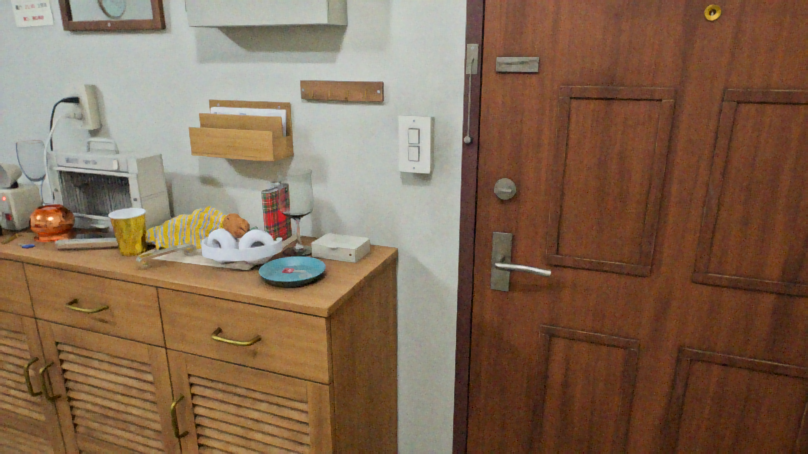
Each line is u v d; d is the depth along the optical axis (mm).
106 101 1542
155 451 1327
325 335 1032
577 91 1092
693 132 1046
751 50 977
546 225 1198
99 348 1280
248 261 1183
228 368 1148
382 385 1340
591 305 1214
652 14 1014
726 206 1063
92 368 1327
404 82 1221
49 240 1364
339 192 1360
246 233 1185
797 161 1000
